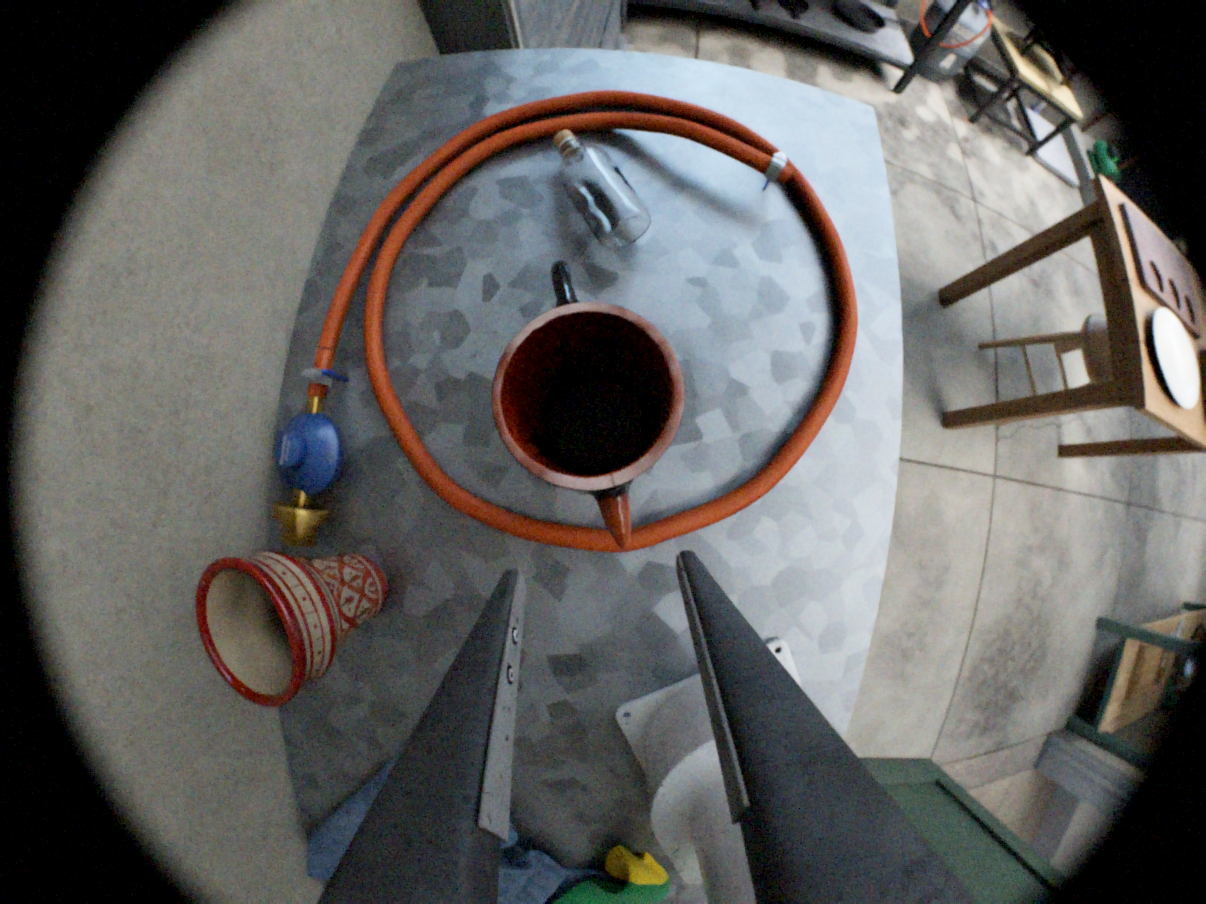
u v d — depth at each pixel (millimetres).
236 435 227
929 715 1194
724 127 263
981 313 1214
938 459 1204
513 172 270
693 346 270
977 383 1210
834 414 271
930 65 1128
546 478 166
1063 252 1232
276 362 258
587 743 266
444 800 56
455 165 256
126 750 111
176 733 154
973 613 1200
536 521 257
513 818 264
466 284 269
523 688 266
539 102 256
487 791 59
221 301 191
